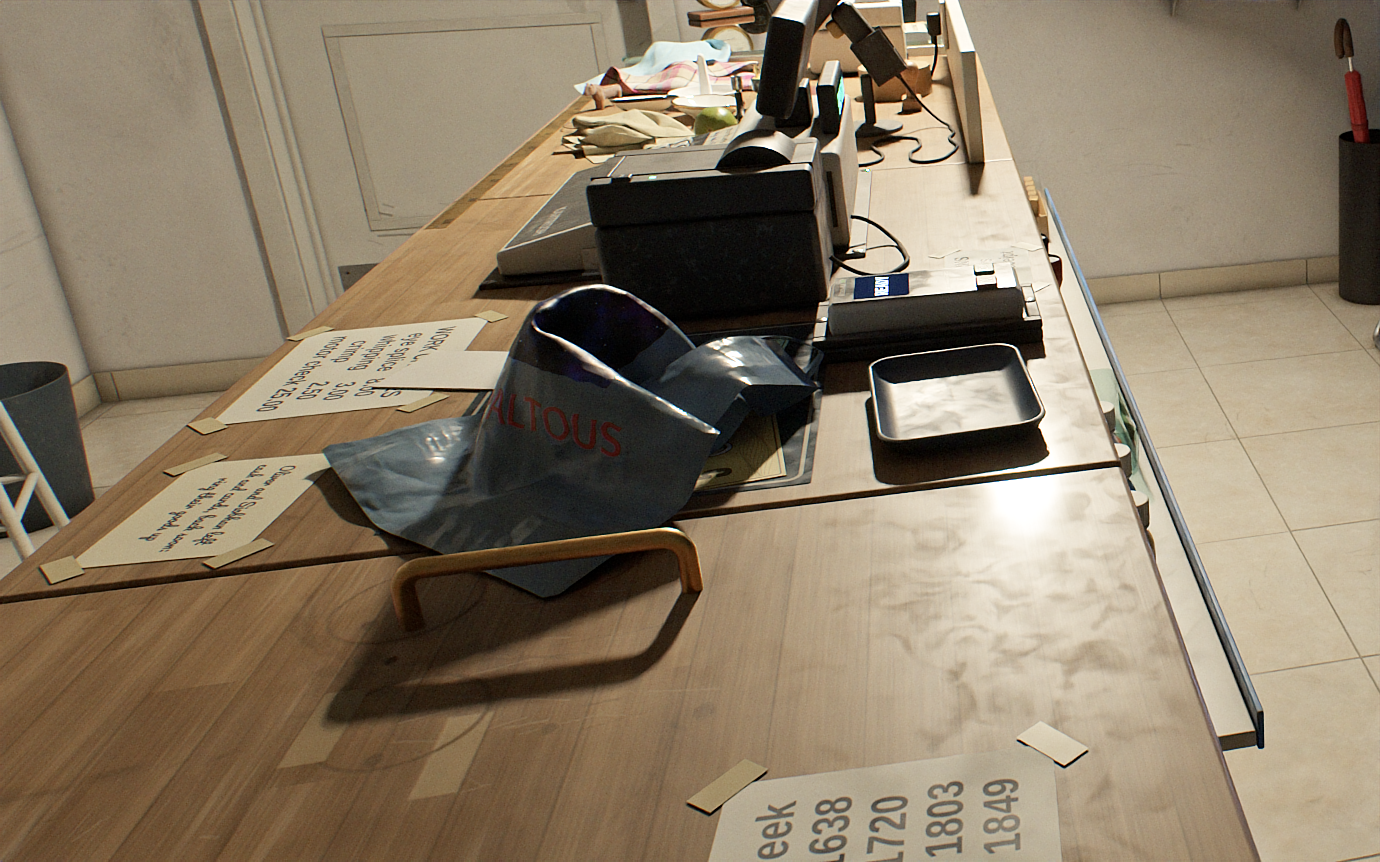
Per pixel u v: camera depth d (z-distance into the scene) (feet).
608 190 3.916
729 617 2.546
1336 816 6.354
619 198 3.930
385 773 2.143
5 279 10.493
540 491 2.883
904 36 8.194
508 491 2.884
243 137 11.068
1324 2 12.789
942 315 3.814
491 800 2.077
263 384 3.700
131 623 2.577
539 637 2.498
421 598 2.637
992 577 2.659
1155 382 11.342
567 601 2.614
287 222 11.344
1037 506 2.932
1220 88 12.825
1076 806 2.033
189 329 11.475
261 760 2.181
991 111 7.021
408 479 3.070
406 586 2.500
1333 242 13.587
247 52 10.924
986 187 5.542
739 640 2.473
